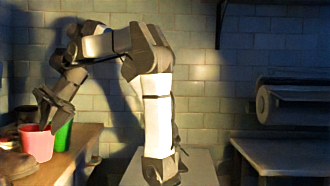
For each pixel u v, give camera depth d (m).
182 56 1.495
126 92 1.507
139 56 0.721
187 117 1.522
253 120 1.529
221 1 1.399
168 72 0.757
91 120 1.517
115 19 1.474
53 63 0.925
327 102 1.099
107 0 1.466
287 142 1.429
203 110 1.520
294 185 1.562
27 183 0.766
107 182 1.547
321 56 1.504
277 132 1.495
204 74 1.504
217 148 1.539
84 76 0.909
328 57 1.505
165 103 0.737
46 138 0.908
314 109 1.189
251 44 1.494
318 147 1.356
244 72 1.506
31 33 1.475
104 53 0.820
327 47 1.500
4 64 1.396
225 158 1.544
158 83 0.718
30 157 0.810
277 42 1.495
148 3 1.470
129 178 0.999
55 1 1.462
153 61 0.699
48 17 1.469
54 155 0.989
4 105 1.404
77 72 0.888
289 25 1.488
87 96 1.506
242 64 1.502
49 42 1.480
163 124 0.732
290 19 1.486
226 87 1.512
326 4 1.443
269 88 1.220
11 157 0.795
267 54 1.499
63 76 0.889
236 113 1.526
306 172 1.061
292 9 1.482
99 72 1.496
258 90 1.310
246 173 1.552
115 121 1.519
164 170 0.723
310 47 1.499
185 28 1.482
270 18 1.485
